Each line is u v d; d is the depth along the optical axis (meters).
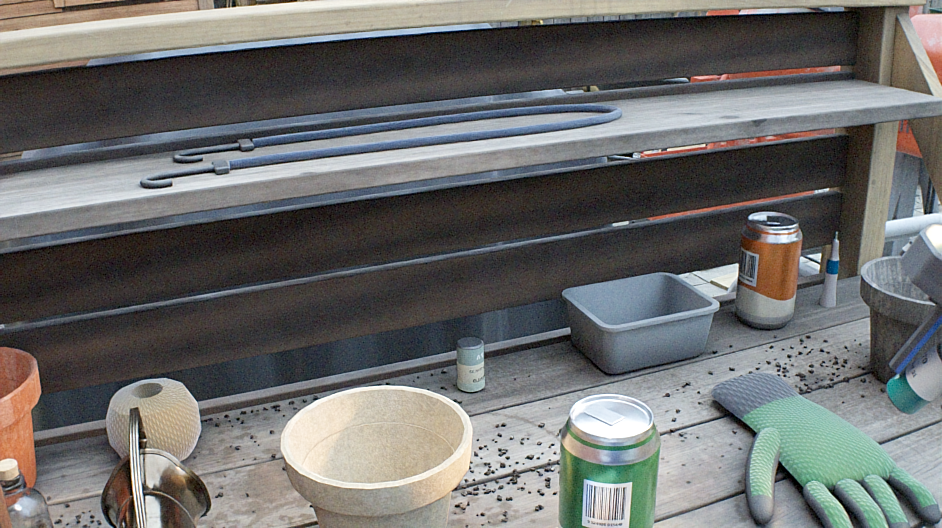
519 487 0.685
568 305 0.902
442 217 0.881
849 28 0.994
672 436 0.746
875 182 1.034
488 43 0.838
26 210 0.604
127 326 0.799
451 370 0.880
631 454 0.533
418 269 0.890
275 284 0.852
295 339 0.866
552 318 2.077
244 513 0.665
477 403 0.816
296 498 0.683
